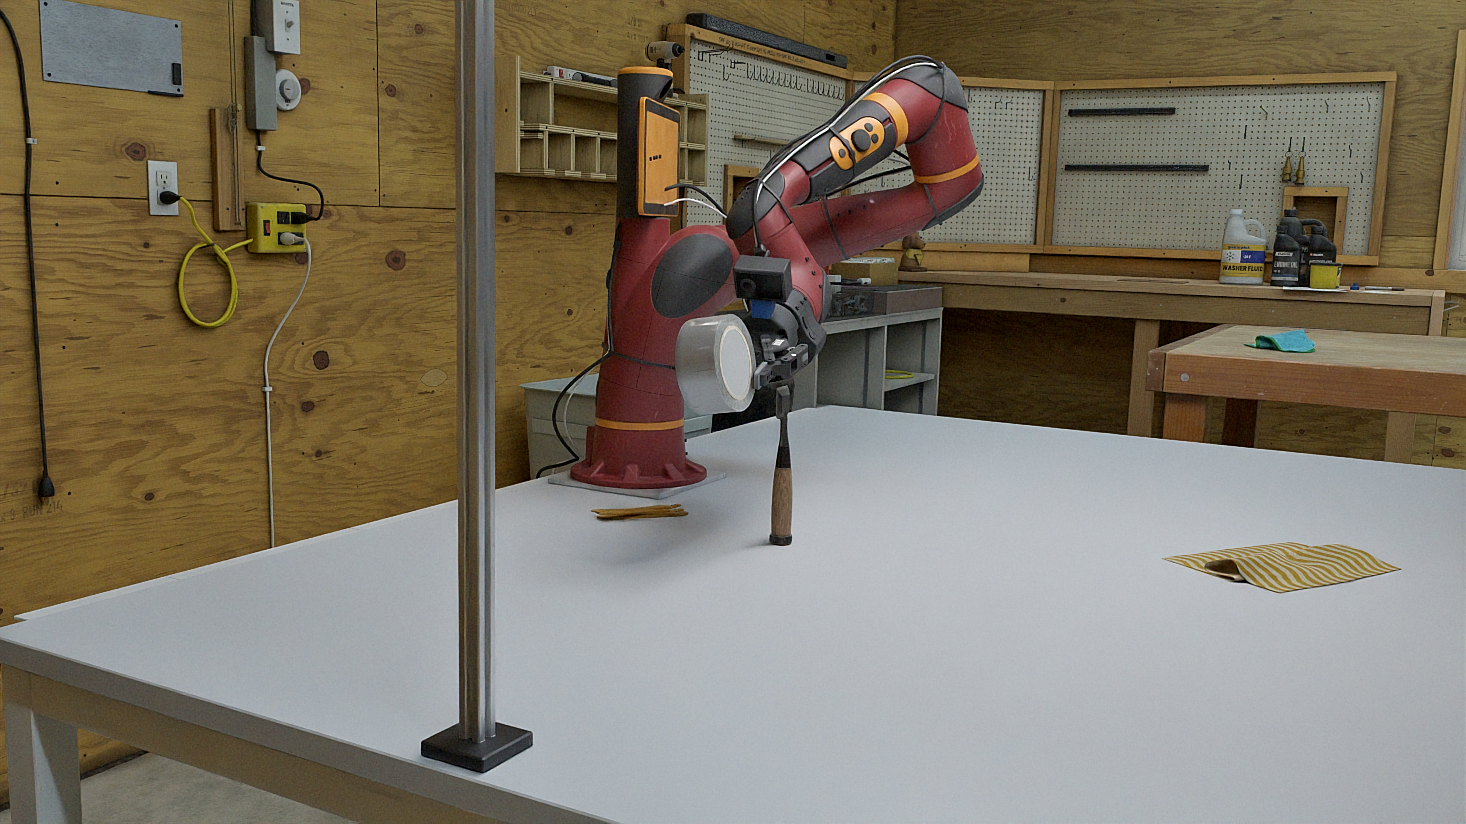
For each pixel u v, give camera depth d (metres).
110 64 2.580
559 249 3.946
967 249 5.682
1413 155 5.071
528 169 3.552
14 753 1.202
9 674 1.190
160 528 2.793
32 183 2.466
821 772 0.933
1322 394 2.636
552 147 3.655
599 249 4.131
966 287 5.349
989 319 6.004
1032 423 5.962
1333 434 5.334
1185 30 5.431
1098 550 1.606
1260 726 1.044
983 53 5.870
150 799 2.592
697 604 1.334
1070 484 2.020
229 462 2.937
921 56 1.817
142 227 2.683
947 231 5.678
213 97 2.803
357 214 3.205
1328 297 4.665
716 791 0.897
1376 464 2.275
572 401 3.541
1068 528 1.720
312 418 3.141
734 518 1.725
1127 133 5.598
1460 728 1.051
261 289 2.968
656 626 1.258
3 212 2.423
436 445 3.543
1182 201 5.451
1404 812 0.894
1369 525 1.788
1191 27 5.418
